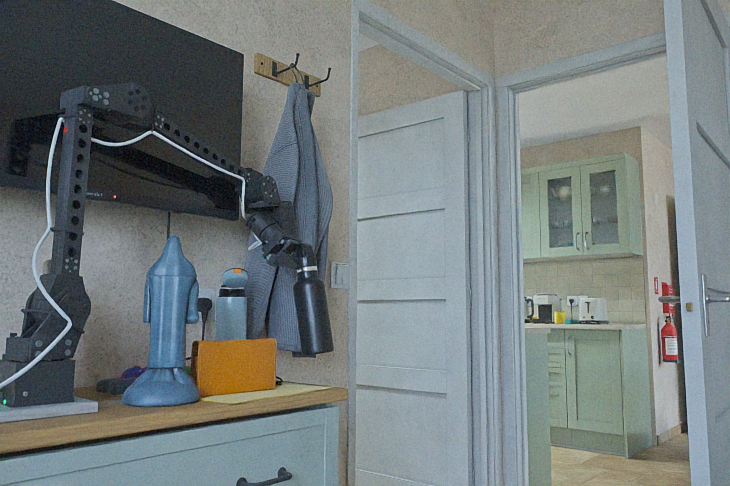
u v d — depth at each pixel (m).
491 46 2.848
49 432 0.823
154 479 0.953
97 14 1.225
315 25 1.934
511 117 2.793
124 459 0.915
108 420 0.889
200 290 1.523
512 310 2.672
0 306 1.185
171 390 1.023
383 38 2.277
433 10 2.481
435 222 2.857
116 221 1.379
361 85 3.430
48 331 0.933
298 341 1.558
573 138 5.149
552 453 4.235
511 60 2.801
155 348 1.048
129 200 1.249
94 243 1.336
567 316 5.039
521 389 2.660
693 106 1.507
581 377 4.356
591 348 4.329
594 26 2.551
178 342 1.059
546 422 3.177
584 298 4.557
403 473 2.834
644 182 4.765
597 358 4.294
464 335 2.684
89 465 0.874
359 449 3.013
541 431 3.124
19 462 0.805
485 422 2.611
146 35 1.306
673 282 5.204
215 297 1.558
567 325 4.413
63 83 1.163
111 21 1.247
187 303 1.087
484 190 2.739
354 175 2.011
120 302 1.371
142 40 1.298
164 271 1.069
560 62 2.623
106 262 1.354
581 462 3.986
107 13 1.242
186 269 1.084
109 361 1.342
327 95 1.952
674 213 5.404
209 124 1.414
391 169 3.058
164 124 1.209
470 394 2.670
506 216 2.727
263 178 1.402
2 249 1.195
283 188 1.573
